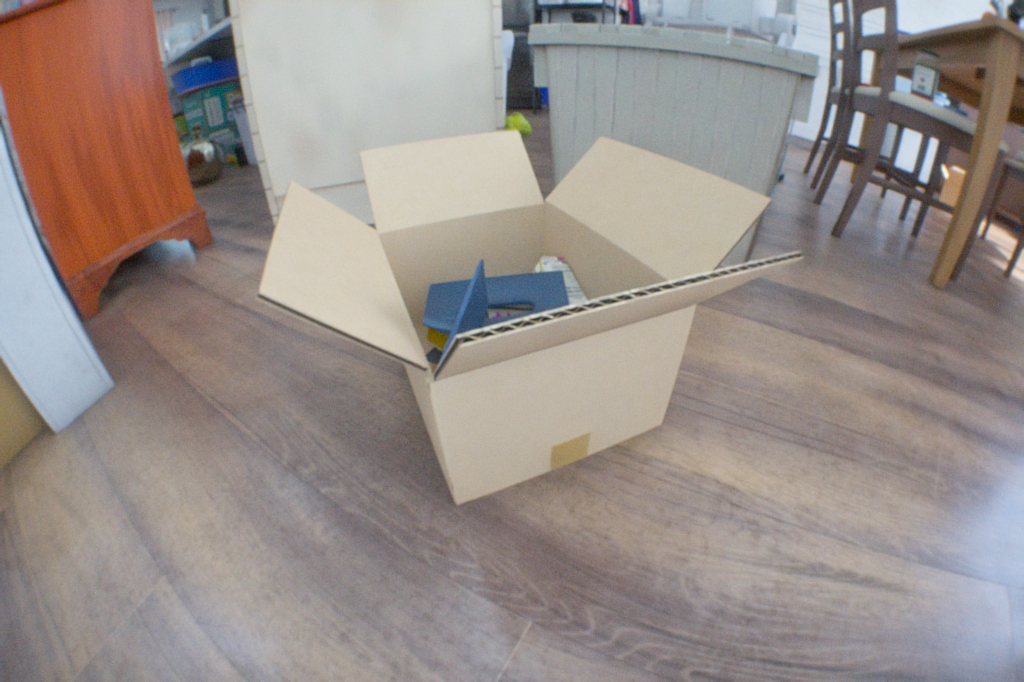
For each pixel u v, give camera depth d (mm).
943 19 1418
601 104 696
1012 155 1445
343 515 381
